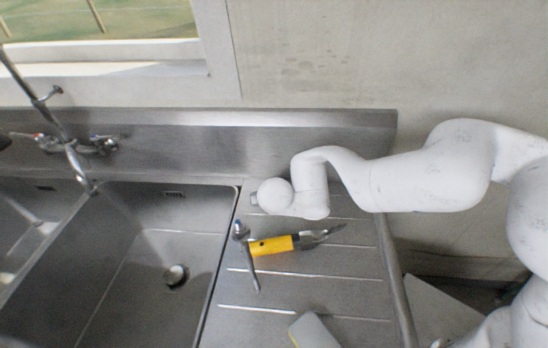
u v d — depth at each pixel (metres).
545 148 0.301
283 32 0.587
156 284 0.946
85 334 0.836
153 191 0.928
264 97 0.711
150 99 0.751
